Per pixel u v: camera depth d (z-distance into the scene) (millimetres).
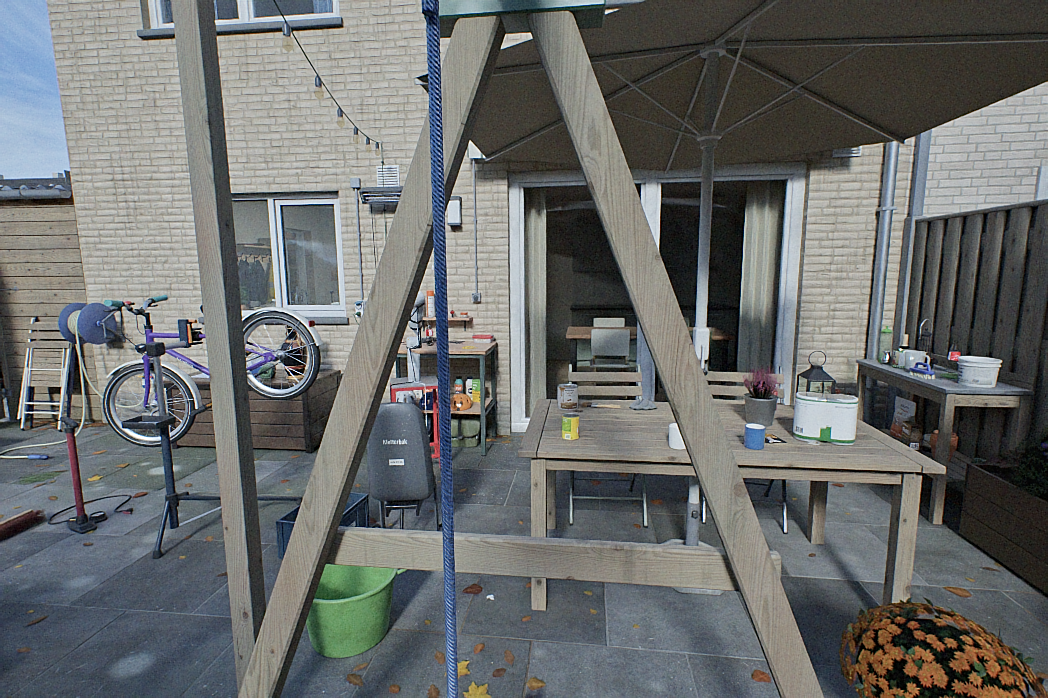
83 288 5123
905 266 4097
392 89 4481
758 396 2493
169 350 3049
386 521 3165
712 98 2283
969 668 1378
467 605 2366
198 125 1401
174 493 2883
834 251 4225
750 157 3231
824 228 4207
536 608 2325
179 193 4860
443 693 1879
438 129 434
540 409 2827
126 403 5251
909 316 4082
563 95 878
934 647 1398
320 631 2023
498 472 3913
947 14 1580
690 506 2557
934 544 2865
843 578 2555
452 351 4140
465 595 2439
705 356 2415
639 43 1953
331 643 2028
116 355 5188
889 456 2096
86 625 2271
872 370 3749
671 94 2645
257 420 4376
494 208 4516
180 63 1383
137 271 5028
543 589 2308
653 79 2499
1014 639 2142
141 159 4859
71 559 2795
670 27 1745
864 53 2065
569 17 860
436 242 447
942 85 2159
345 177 4642
